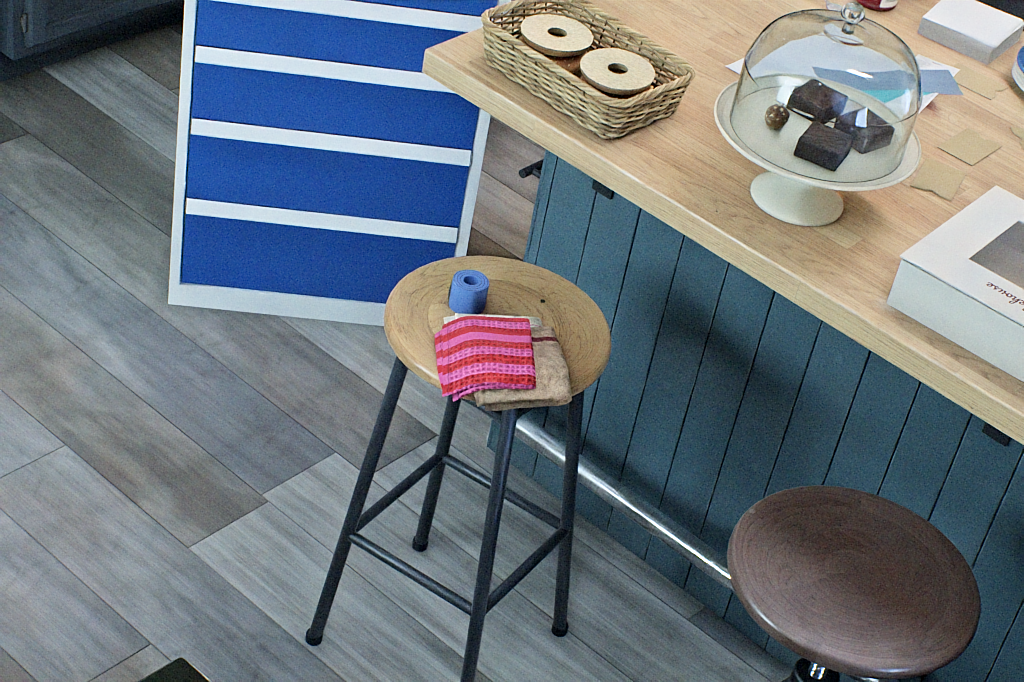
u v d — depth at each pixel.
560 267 3.133
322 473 3.325
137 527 3.150
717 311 2.933
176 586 3.061
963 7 3.022
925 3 3.084
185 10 3.232
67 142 3.999
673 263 2.956
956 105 2.828
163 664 2.929
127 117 4.111
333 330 3.646
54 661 2.899
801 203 2.500
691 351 3.005
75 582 3.033
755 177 2.565
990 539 2.745
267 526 3.201
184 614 3.017
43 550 3.076
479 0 3.244
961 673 2.885
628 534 3.280
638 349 3.084
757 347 2.908
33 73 4.188
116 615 2.992
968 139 2.749
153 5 4.235
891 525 2.486
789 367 2.878
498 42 2.651
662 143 2.606
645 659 3.102
